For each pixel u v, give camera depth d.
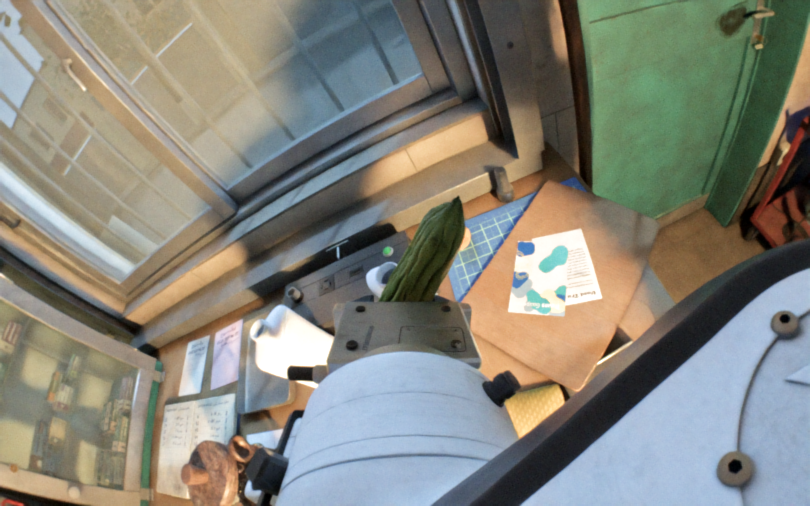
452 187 0.533
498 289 0.444
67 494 0.273
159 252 0.659
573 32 0.353
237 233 0.623
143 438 0.516
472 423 0.081
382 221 0.556
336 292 0.486
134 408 0.533
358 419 0.079
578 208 0.463
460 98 0.551
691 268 1.133
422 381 0.094
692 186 1.105
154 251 0.664
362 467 0.064
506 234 0.495
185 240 0.656
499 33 0.337
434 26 0.437
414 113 0.566
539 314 0.400
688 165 0.991
